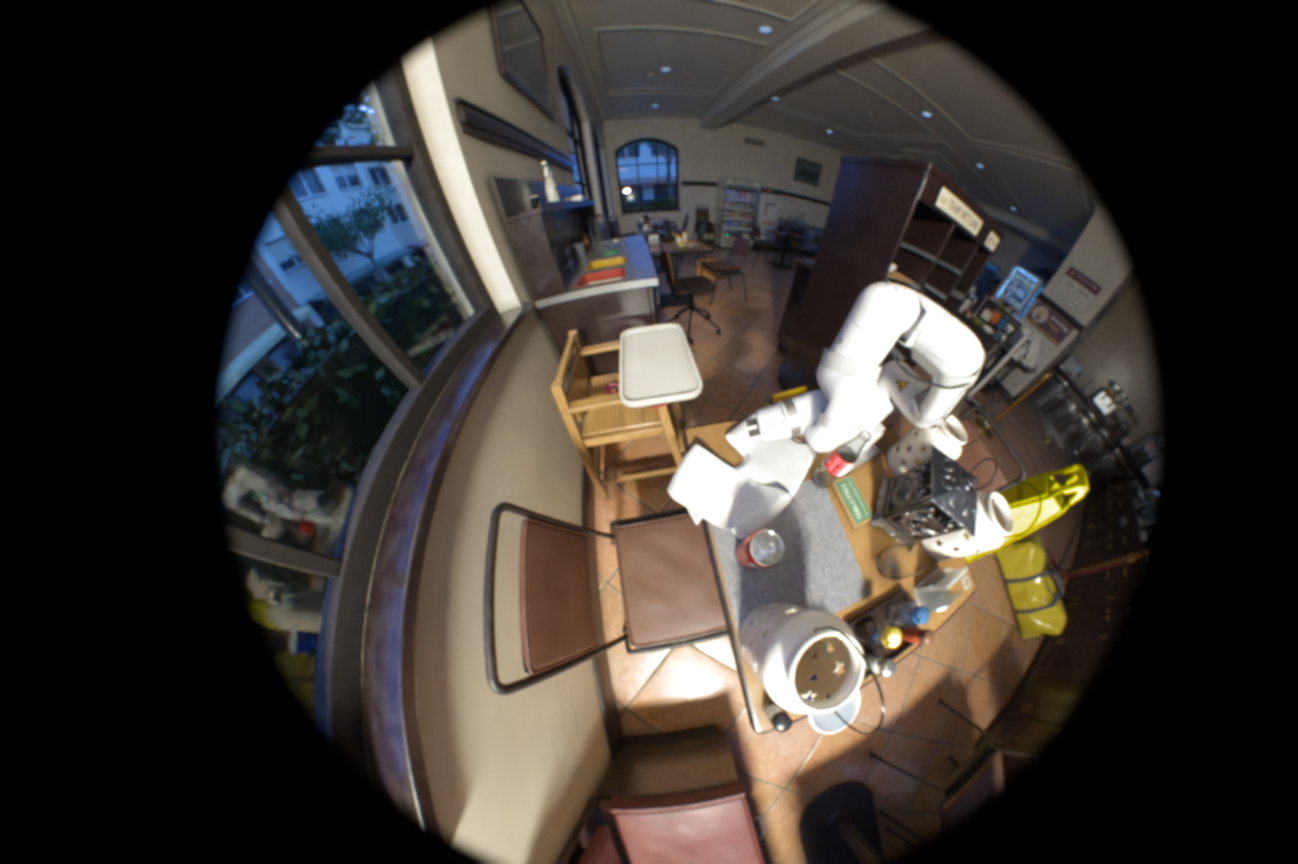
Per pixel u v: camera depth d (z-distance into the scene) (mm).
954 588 330
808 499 504
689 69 992
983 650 508
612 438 859
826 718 190
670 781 297
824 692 186
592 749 366
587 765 301
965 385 189
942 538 354
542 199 695
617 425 857
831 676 207
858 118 1370
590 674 602
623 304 887
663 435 1483
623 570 629
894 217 497
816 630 205
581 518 1023
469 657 231
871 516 459
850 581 387
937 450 351
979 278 2831
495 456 509
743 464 550
